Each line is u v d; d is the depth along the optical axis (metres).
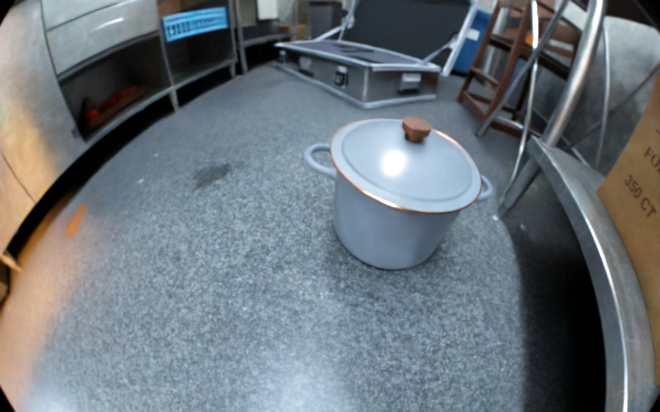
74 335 0.203
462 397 0.227
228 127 0.783
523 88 0.900
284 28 1.914
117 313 0.278
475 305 0.341
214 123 0.817
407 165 0.279
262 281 0.375
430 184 0.266
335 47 1.234
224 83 1.281
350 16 1.528
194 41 1.178
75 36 0.249
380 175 0.278
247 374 0.260
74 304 0.250
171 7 0.890
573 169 0.280
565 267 0.374
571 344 0.232
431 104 1.052
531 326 0.290
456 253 0.424
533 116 0.944
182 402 0.204
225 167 0.601
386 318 0.335
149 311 0.301
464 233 0.462
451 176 0.277
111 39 0.413
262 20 1.591
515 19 1.006
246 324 0.318
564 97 0.240
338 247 0.433
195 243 0.419
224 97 1.054
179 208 0.486
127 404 0.163
